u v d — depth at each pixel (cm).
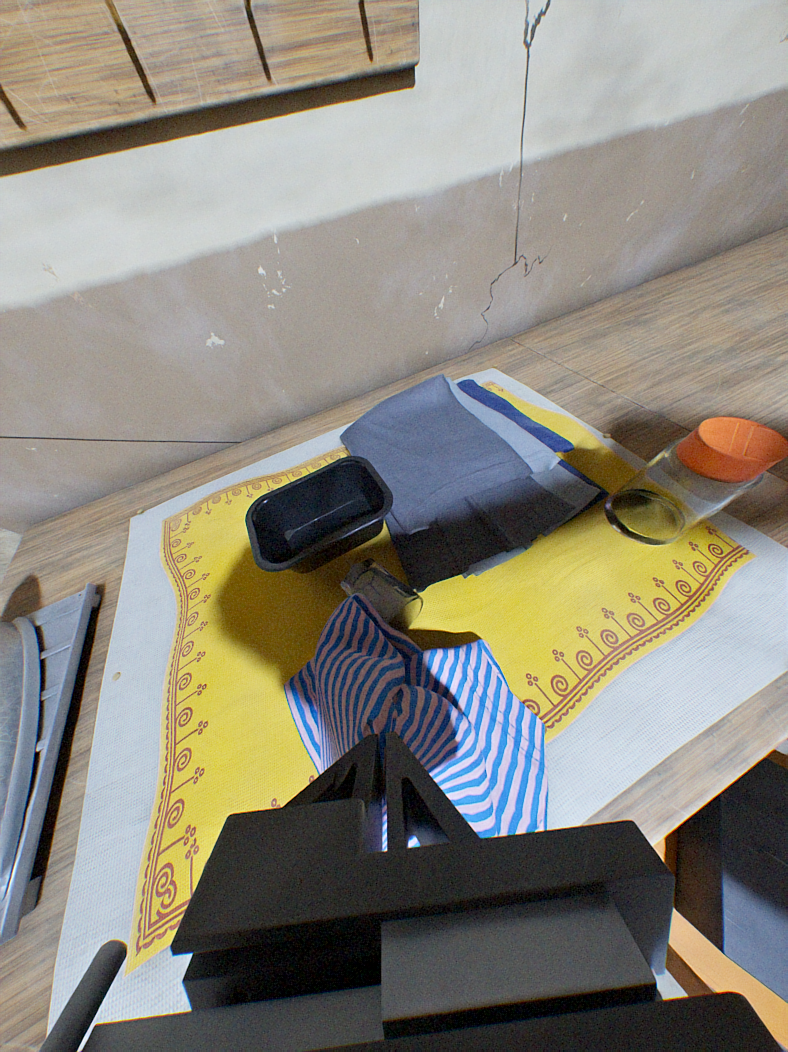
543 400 37.7
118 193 22.8
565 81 29.4
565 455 31.0
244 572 27.9
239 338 33.5
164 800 18.4
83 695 24.3
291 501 27.7
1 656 23.2
